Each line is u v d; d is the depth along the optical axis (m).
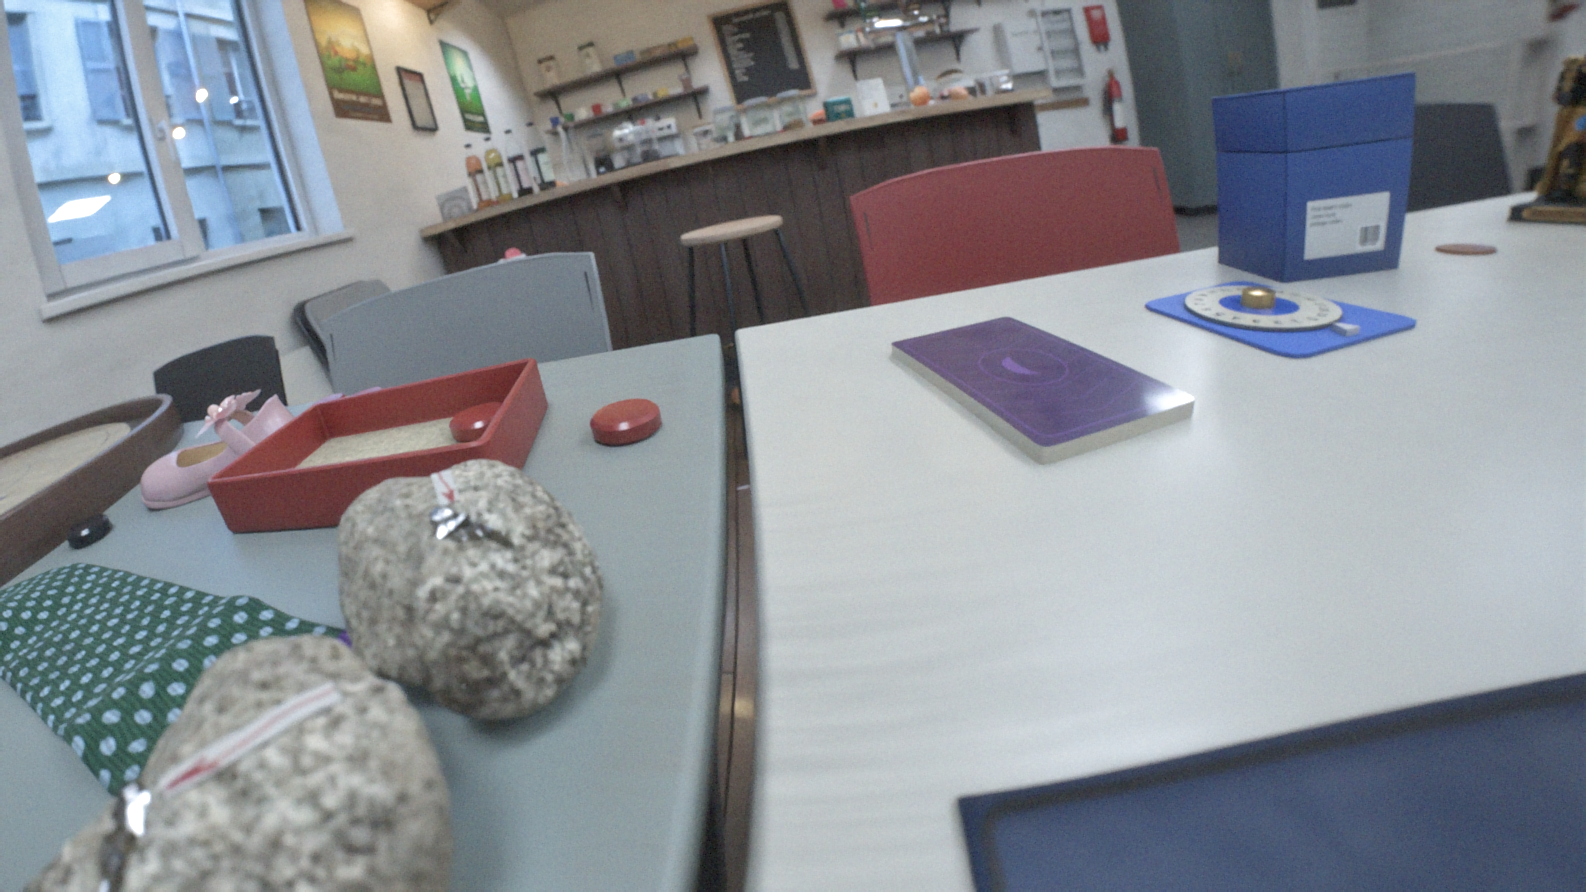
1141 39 2.081
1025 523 0.103
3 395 0.809
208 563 0.219
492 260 2.394
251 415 0.346
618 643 0.122
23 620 0.177
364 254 1.973
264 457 0.280
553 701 0.109
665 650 0.115
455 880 0.071
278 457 0.291
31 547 0.264
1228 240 0.159
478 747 0.101
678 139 3.638
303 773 0.062
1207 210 2.035
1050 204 0.418
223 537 0.243
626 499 0.186
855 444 0.170
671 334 2.222
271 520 0.233
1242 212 0.145
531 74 4.108
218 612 0.162
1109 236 0.384
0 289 0.821
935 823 0.054
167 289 1.204
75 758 0.108
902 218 0.487
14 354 0.839
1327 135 0.094
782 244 1.524
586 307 0.605
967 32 2.671
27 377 0.860
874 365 0.224
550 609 0.104
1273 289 0.120
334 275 1.803
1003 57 2.731
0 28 0.856
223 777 0.059
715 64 3.603
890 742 0.071
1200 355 0.119
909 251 0.488
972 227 0.463
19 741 0.114
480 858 0.075
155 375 0.963
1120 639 0.062
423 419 0.320
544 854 0.074
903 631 0.093
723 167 1.929
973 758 0.060
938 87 2.895
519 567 0.109
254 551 0.221
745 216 1.961
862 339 0.258
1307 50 1.241
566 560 0.115
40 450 0.601
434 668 0.092
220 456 0.304
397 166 2.262
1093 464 0.107
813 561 0.125
